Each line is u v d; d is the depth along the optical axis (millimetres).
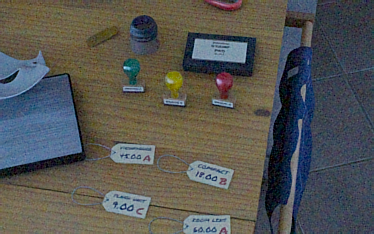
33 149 971
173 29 1145
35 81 1015
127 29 1146
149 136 1009
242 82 1070
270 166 1144
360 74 2132
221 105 1038
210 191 949
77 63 1101
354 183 1887
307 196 1864
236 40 1103
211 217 922
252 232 909
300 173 1249
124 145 997
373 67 2149
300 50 1232
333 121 2021
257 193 946
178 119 1027
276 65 1091
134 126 1021
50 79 1052
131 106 1044
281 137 1132
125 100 1052
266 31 1138
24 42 1132
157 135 1010
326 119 2026
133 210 930
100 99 1054
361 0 2338
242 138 1004
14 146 975
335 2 2336
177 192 949
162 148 995
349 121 2020
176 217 925
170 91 1061
